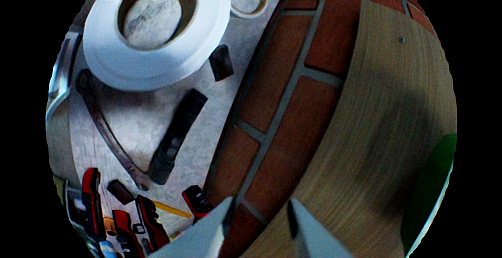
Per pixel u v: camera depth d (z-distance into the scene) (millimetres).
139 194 184
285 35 217
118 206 153
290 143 195
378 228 76
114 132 131
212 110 232
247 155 241
